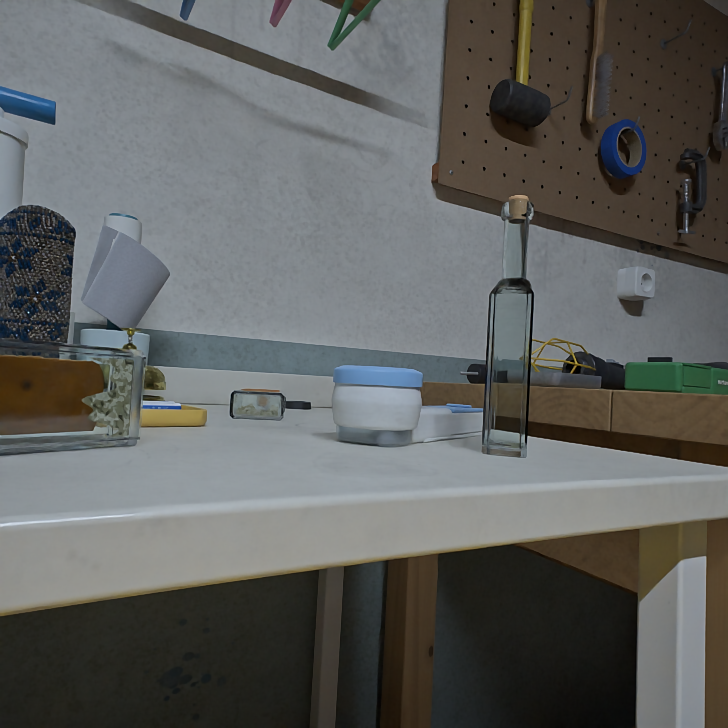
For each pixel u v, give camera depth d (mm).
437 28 957
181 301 744
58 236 391
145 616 724
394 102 914
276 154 812
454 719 981
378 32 898
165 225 734
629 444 546
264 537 186
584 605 1152
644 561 370
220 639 773
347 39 870
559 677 1114
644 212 1207
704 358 1369
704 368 544
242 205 786
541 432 646
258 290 798
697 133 1300
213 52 766
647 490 291
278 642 816
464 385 682
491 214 1022
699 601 358
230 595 780
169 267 737
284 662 821
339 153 864
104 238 611
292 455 298
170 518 171
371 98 892
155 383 516
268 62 806
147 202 723
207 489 199
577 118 1098
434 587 860
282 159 816
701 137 1308
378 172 899
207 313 762
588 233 1156
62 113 676
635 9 1182
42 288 390
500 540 240
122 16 710
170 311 737
